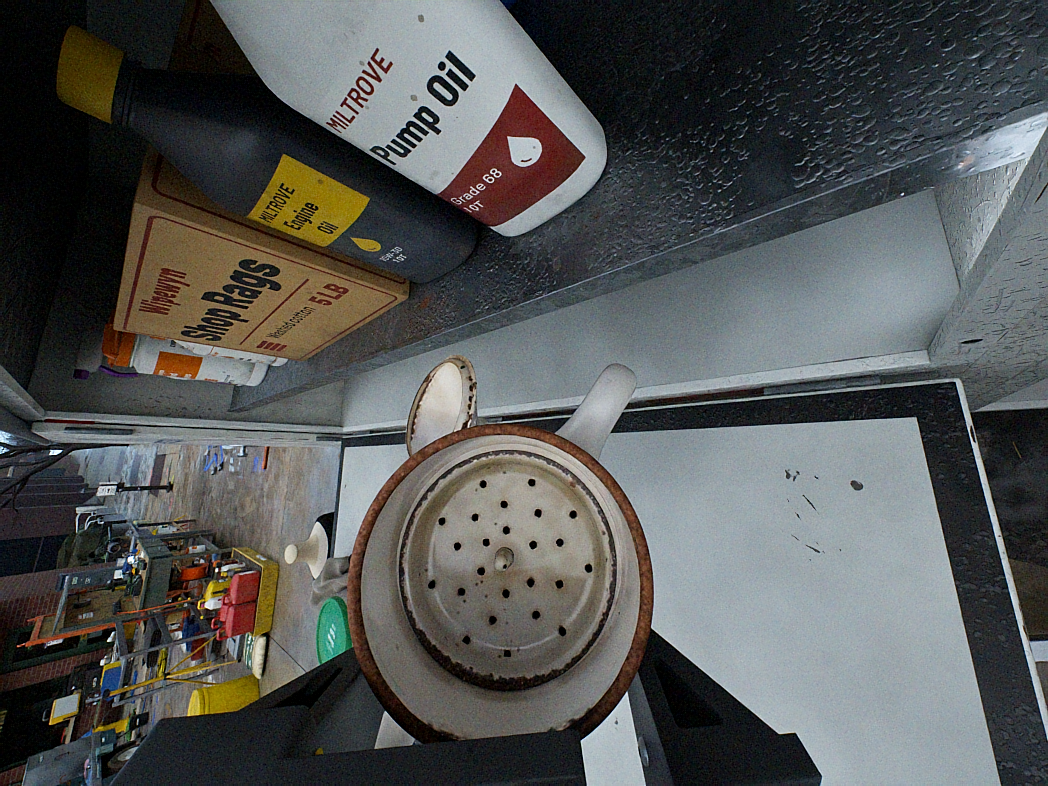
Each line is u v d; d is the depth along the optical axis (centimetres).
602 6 27.0
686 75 21.6
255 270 32.6
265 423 89.4
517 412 61.6
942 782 27.0
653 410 45.7
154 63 54.7
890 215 33.7
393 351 38.7
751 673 35.3
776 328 38.1
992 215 21.9
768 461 37.0
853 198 16.1
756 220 17.6
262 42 15.6
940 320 30.6
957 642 27.6
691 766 8.5
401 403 84.3
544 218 26.5
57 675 897.4
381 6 14.5
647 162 22.4
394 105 18.0
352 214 26.2
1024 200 11.8
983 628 26.9
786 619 34.2
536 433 11.8
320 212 25.8
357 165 24.5
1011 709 25.6
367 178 25.0
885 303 32.9
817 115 16.8
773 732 9.0
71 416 67.6
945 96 14.1
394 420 85.3
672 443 43.5
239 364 66.6
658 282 47.6
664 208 21.1
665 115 22.1
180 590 664.6
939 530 29.0
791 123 17.5
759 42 19.1
